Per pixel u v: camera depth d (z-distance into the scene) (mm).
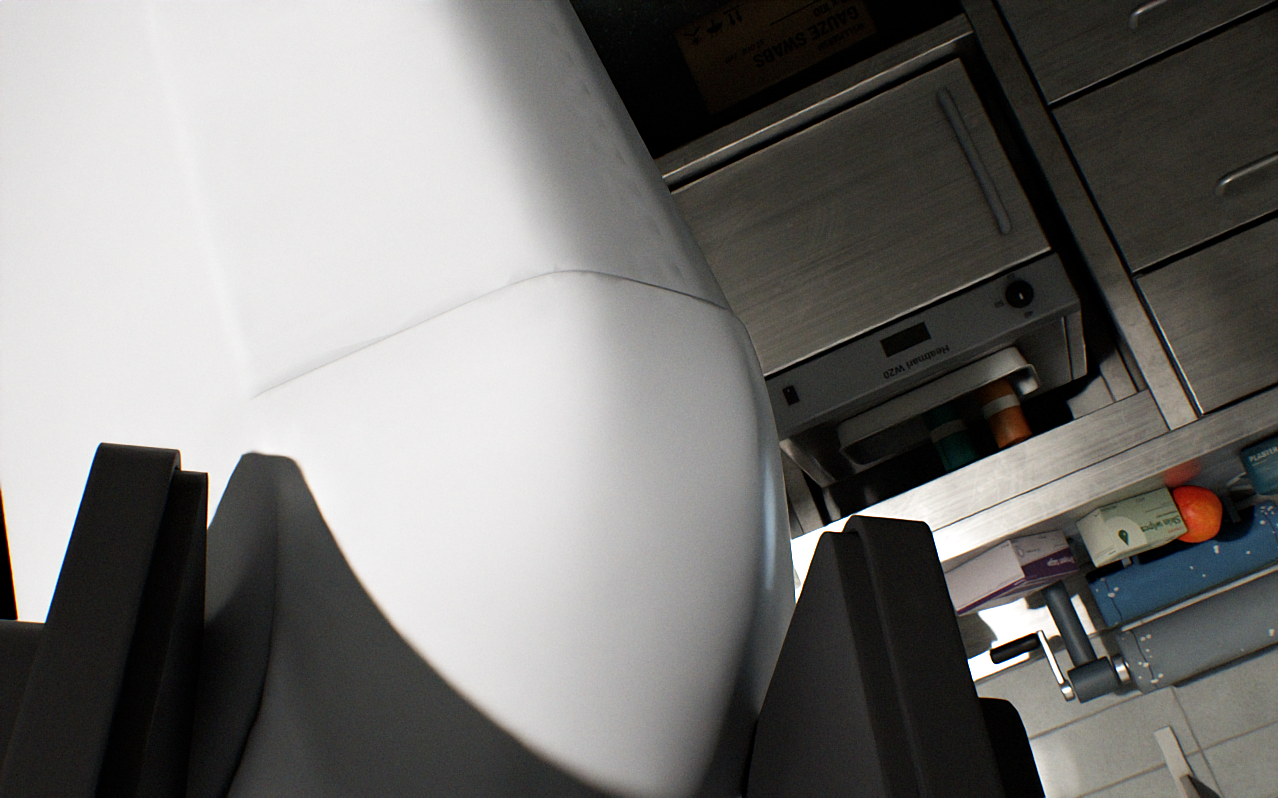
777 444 134
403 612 117
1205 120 2050
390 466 120
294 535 119
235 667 121
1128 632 2207
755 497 129
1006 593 2044
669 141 2828
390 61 143
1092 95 2094
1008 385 2225
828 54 2401
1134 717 2489
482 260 128
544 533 118
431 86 140
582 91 149
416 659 117
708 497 126
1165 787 2459
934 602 114
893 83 2217
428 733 118
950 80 2192
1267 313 1985
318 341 127
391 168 136
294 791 118
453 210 131
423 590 117
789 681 126
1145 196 2051
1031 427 2614
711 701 129
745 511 128
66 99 169
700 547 125
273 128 142
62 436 154
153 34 153
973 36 2172
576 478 119
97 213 157
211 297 134
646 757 125
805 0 2427
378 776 118
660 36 2490
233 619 122
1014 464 2031
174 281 140
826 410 2147
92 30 166
